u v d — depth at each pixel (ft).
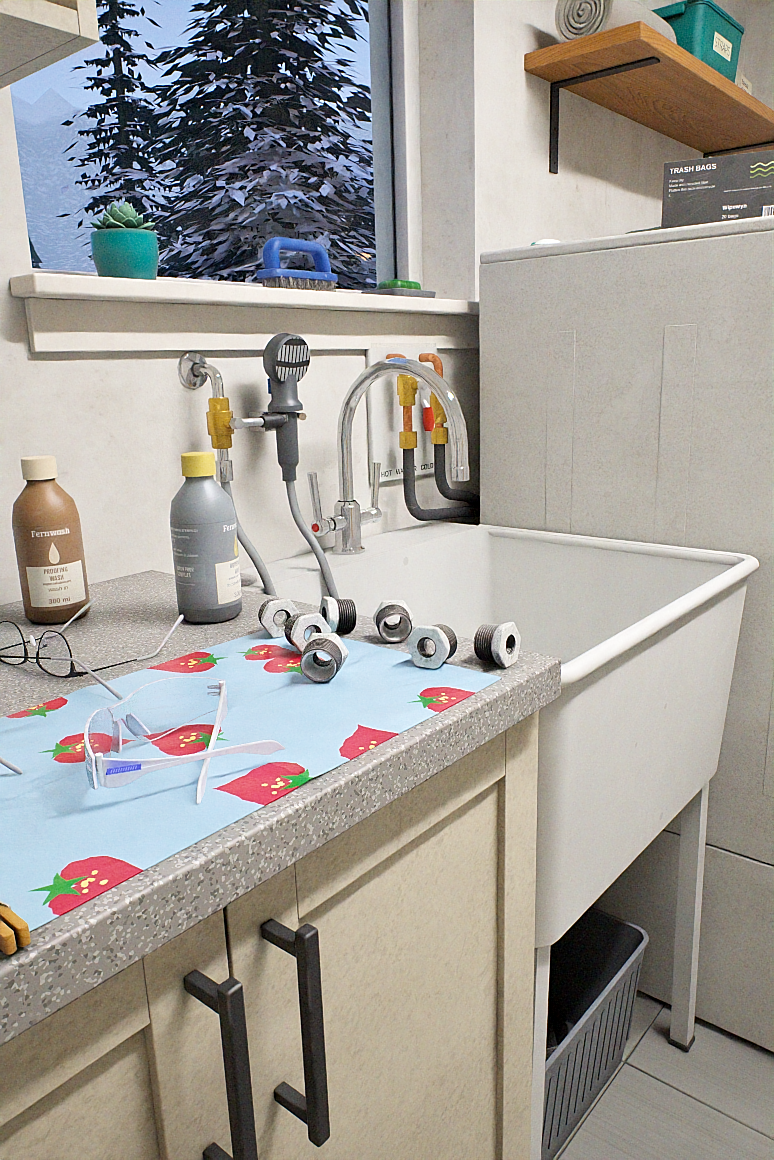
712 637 3.781
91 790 1.768
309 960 1.673
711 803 4.599
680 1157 4.126
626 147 6.595
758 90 8.157
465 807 2.370
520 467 4.927
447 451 5.343
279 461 3.999
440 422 4.922
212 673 2.434
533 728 2.560
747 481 4.122
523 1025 2.799
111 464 3.539
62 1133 1.479
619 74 5.522
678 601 3.359
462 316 5.201
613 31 4.996
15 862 1.514
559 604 4.793
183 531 2.831
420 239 5.485
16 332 3.157
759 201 4.139
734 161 4.143
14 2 2.059
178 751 1.937
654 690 3.335
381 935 2.143
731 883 4.621
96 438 3.469
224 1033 1.545
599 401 4.528
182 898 1.488
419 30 5.198
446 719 2.077
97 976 1.371
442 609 4.824
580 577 4.682
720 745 4.246
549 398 4.710
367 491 4.809
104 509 3.543
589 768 2.980
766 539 4.122
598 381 4.508
